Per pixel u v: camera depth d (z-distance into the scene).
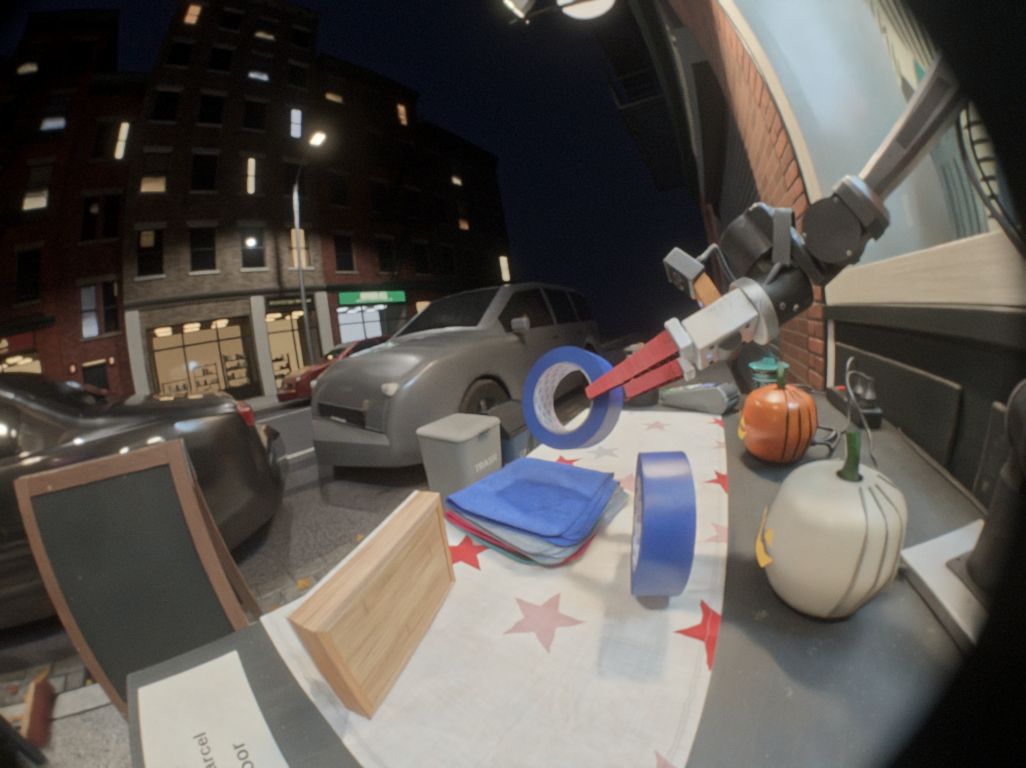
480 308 3.340
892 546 0.061
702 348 0.234
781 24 0.285
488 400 2.878
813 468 0.141
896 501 0.071
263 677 0.150
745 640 0.118
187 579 0.557
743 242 0.218
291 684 0.148
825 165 0.389
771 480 0.275
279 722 0.115
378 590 0.163
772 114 0.599
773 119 0.613
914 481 0.122
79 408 0.914
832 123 0.336
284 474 2.021
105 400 1.214
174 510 0.590
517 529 0.294
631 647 0.153
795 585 0.111
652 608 0.181
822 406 0.403
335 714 0.128
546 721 0.116
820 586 0.093
